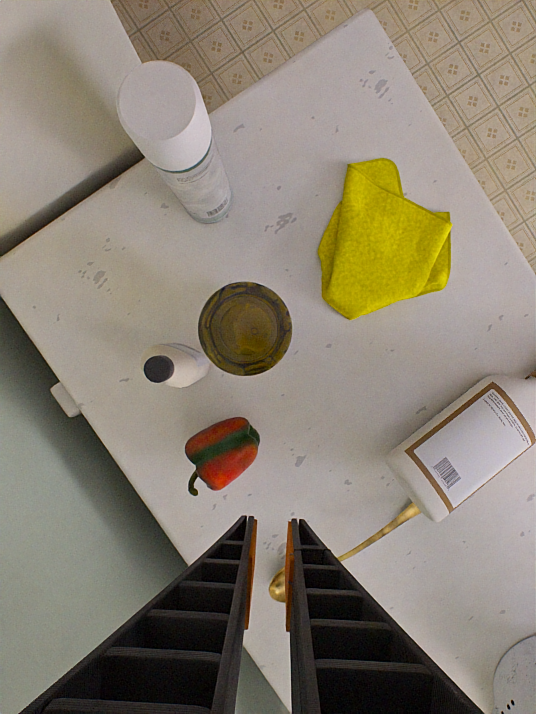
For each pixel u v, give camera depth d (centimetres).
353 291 56.7
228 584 9.6
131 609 58.6
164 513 60.9
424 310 59.3
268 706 75.3
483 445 53.7
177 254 58.8
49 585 48.8
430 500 52.8
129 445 60.4
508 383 55.1
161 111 34.4
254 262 58.9
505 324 59.4
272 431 60.2
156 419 60.1
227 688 6.6
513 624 61.9
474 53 140.4
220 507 60.9
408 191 58.3
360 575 61.5
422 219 58.0
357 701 7.2
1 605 42.2
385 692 7.2
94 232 58.6
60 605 48.5
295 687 8.5
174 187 45.3
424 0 139.4
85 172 57.7
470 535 61.2
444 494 53.0
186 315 59.3
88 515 62.1
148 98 34.3
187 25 139.8
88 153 54.5
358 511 60.9
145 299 59.1
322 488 60.7
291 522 13.7
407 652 7.8
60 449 65.4
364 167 58.0
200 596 9.4
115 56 43.4
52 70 40.5
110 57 43.1
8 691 38.1
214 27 139.8
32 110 43.3
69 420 72.3
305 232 58.6
